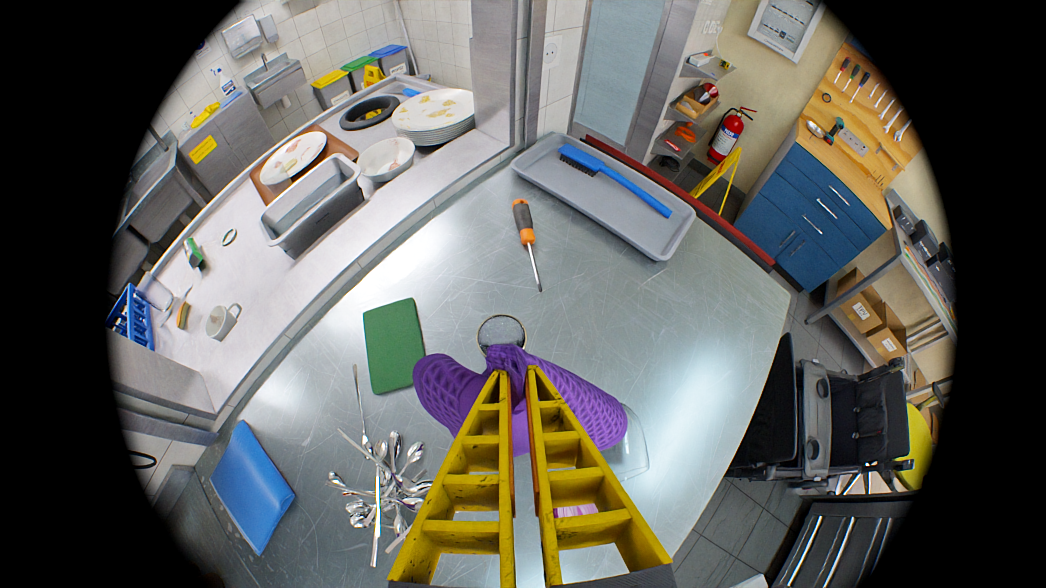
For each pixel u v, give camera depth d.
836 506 0.833
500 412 0.106
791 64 1.010
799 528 1.045
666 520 0.386
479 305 0.523
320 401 0.434
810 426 0.829
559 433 0.097
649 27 0.996
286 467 0.379
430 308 0.516
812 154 1.037
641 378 0.483
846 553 0.609
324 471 0.387
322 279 0.494
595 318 0.523
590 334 0.511
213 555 0.266
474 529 0.066
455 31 1.686
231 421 0.393
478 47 0.477
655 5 0.881
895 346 1.136
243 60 1.094
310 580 0.299
